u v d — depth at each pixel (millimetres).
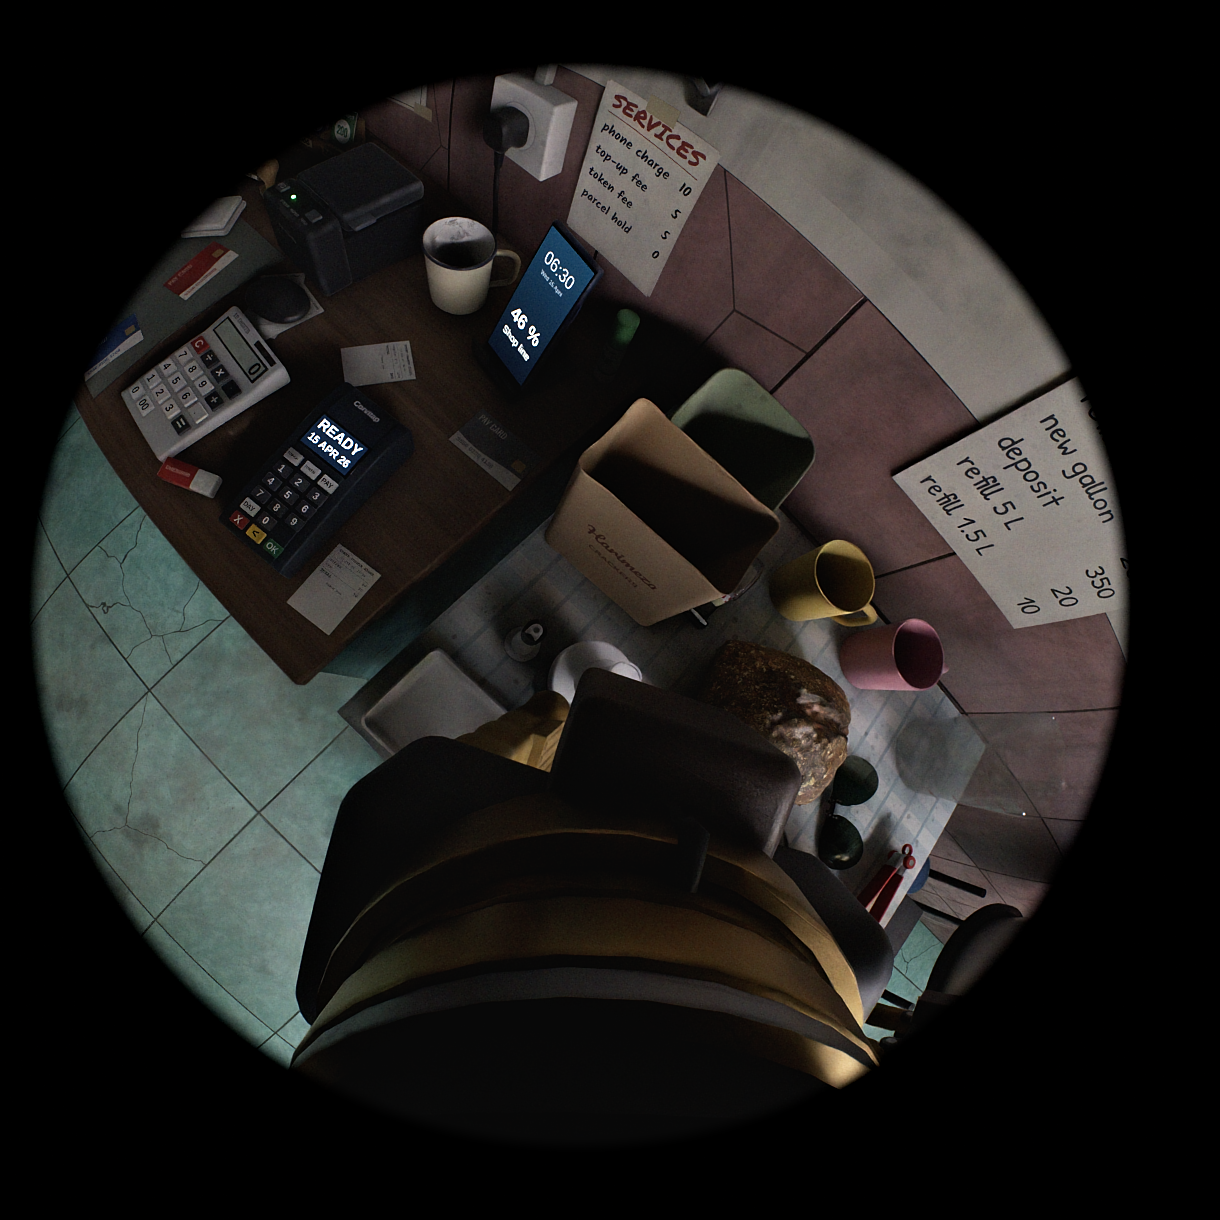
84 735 956
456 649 460
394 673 444
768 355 451
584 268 406
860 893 500
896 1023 321
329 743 1094
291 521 411
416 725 436
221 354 441
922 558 487
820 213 320
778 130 287
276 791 1046
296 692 1096
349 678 1129
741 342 461
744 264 397
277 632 427
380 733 417
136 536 1067
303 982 62
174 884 949
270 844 1021
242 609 423
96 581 1025
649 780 60
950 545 445
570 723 63
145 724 1001
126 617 1031
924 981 1315
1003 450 344
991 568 426
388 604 460
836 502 522
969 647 519
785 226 347
